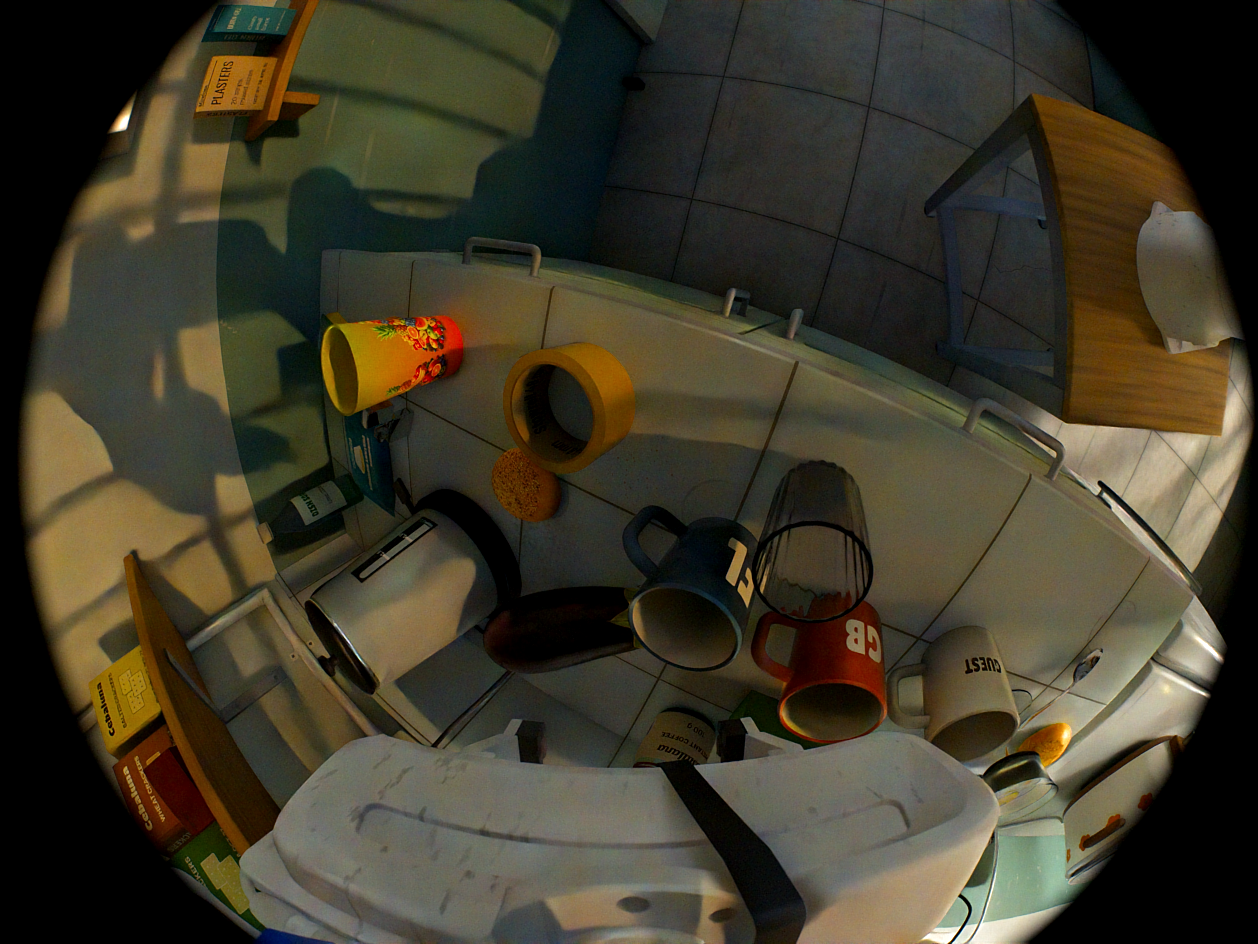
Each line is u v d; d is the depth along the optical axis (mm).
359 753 87
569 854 65
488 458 410
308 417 547
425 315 383
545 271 544
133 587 209
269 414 471
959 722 222
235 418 411
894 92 596
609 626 336
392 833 59
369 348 273
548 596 371
